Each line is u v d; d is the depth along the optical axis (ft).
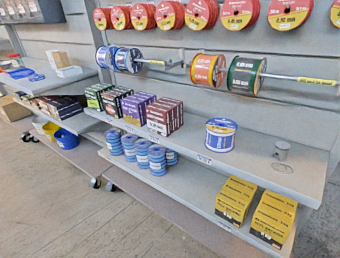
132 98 2.667
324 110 1.920
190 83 2.699
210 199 2.734
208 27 2.104
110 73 3.691
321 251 3.069
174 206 3.447
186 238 3.382
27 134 6.261
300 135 2.125
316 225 3.424
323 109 1.921
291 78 1.647
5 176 5.039
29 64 4.522
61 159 5.486
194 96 2.759
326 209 3.668
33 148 6.043
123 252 3.254
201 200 2.730
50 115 4.302
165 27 2.267
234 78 1.807
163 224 3.630
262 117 2.294
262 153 2.059
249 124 2.437
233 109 2.477
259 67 1.681
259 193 2.765
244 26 1.761
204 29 2.151
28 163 5.431
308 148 2.078
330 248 3.097
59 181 4.758
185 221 3.191
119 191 4.369
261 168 1.875
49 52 3.662
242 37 2.033
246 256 2.691
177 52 2.599
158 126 2.428
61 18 3.461
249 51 2.091
